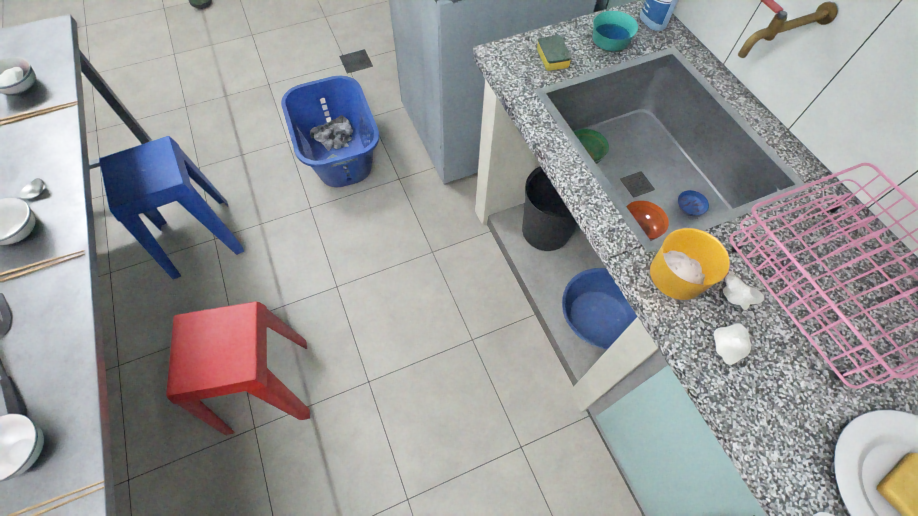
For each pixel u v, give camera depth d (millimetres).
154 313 1832
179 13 2675
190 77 2438
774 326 947
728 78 1276
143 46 2545
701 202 1311
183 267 1926
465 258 1949
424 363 1742
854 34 988
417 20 1608
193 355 1305
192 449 1604
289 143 2235
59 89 1361
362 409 1665
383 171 2159
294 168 2165
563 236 1783
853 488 796
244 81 2426
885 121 989
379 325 1811
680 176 1365
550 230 1730
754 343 931
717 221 1062
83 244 1123
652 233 1258
